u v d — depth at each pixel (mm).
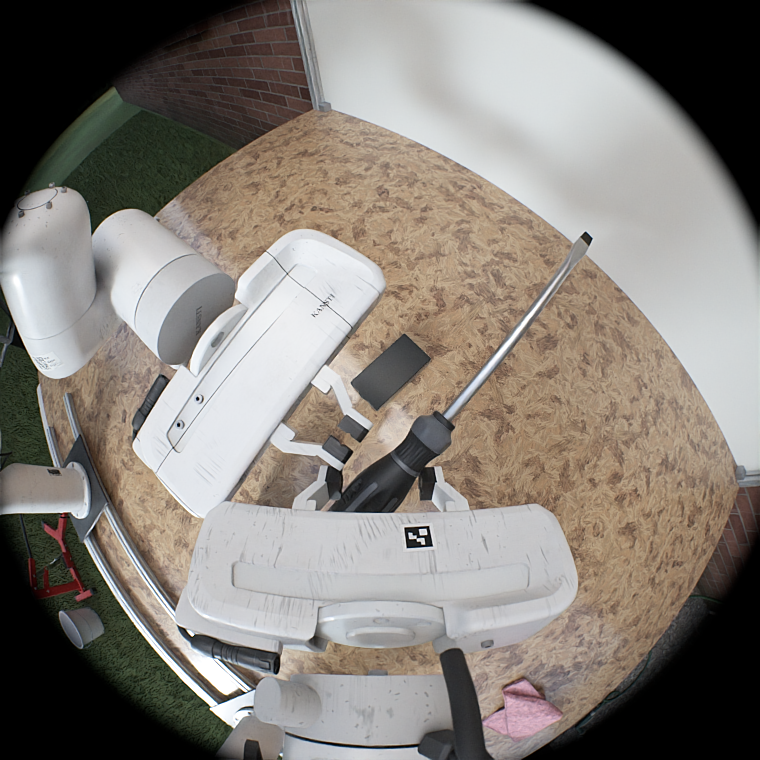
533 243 519
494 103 379
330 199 561
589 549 381
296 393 174
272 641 97
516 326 182
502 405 448
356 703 58
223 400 166
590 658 316
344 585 119
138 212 162
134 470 442
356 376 443
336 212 551
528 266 506
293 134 645
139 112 2537
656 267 379
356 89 550
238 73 863
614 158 299
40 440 1241
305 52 461
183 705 797
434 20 262
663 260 355
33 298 85
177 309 154
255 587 112
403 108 531
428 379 462
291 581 118
